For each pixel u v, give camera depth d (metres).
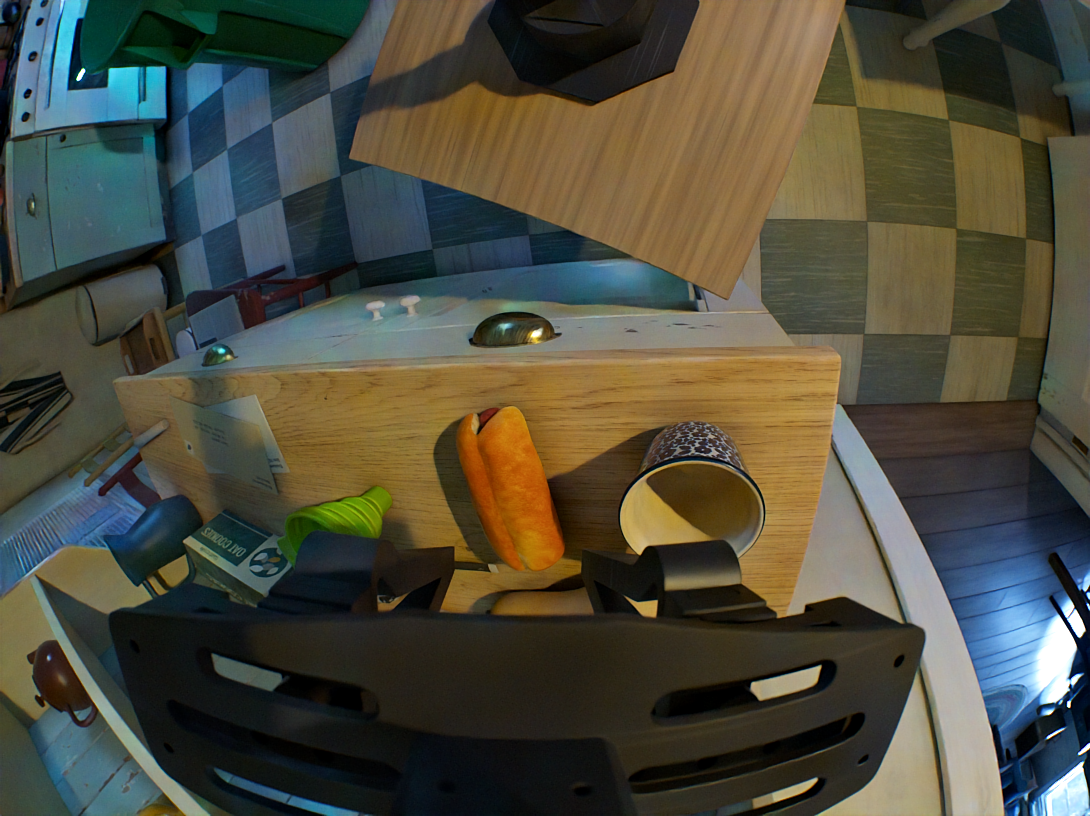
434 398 0.378
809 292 1.015
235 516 0.590
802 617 0.070
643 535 0.276
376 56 1.083
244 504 0.570
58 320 1.341
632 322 0.472
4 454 1.006
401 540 0.469
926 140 0.739
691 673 0.050
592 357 0.328
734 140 0.365
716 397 0.304
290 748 0.060
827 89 0.794
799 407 0.287
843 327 1.014
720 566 0.092
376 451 0.425
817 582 0.591
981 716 0.242
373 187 1.261
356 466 0.444
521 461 0.325
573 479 0.367
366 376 0.392
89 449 1.526
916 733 0.290
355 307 0.931
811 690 0.052
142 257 1.792
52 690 0.251
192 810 0.156
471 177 0.457
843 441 0.918
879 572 0.563
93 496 1.145
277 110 1.242
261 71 1.194
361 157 0.483
